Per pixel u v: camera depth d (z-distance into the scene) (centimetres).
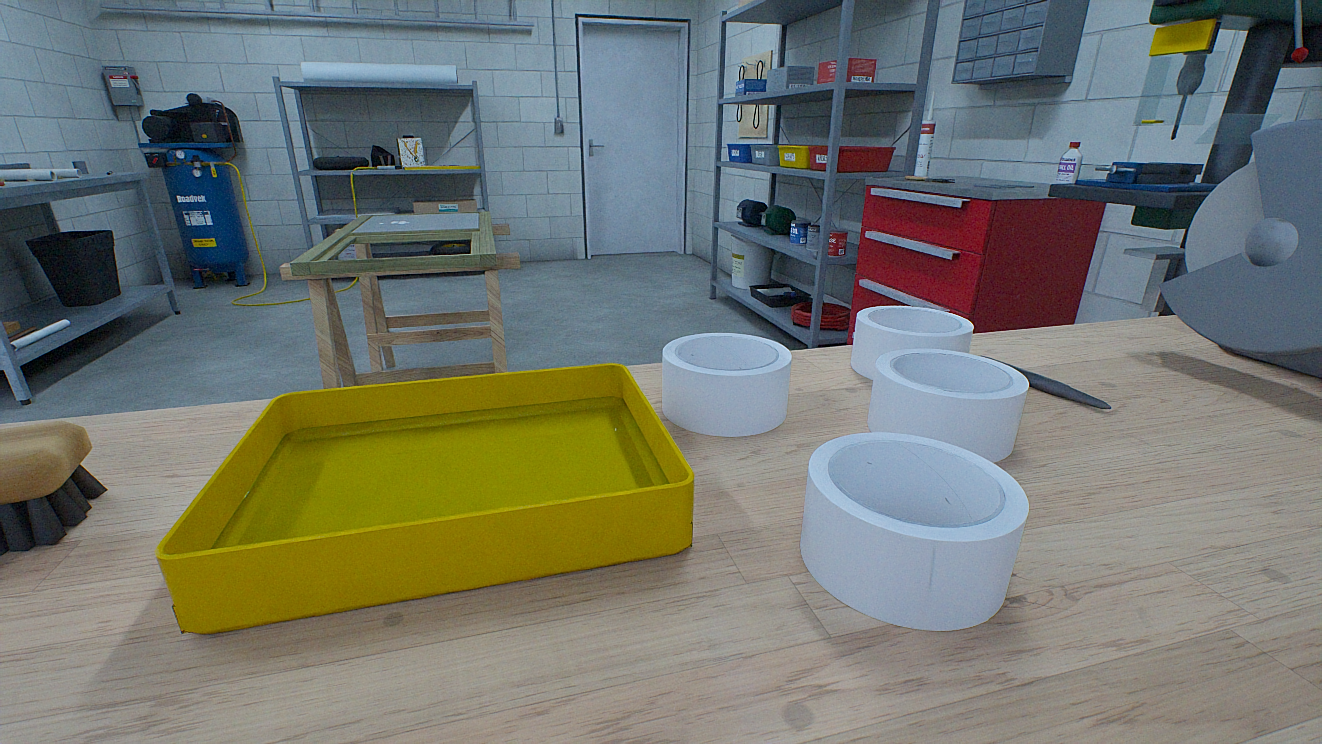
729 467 40.4
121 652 25.9
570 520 29.1
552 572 30.0
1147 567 31.1
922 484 33.6
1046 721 22.9
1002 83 229.7
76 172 318.7
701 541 33.1
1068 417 47.7
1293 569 30.9
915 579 26.2
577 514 29.1
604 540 30.1
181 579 25.2
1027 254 197.4
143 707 23.4
